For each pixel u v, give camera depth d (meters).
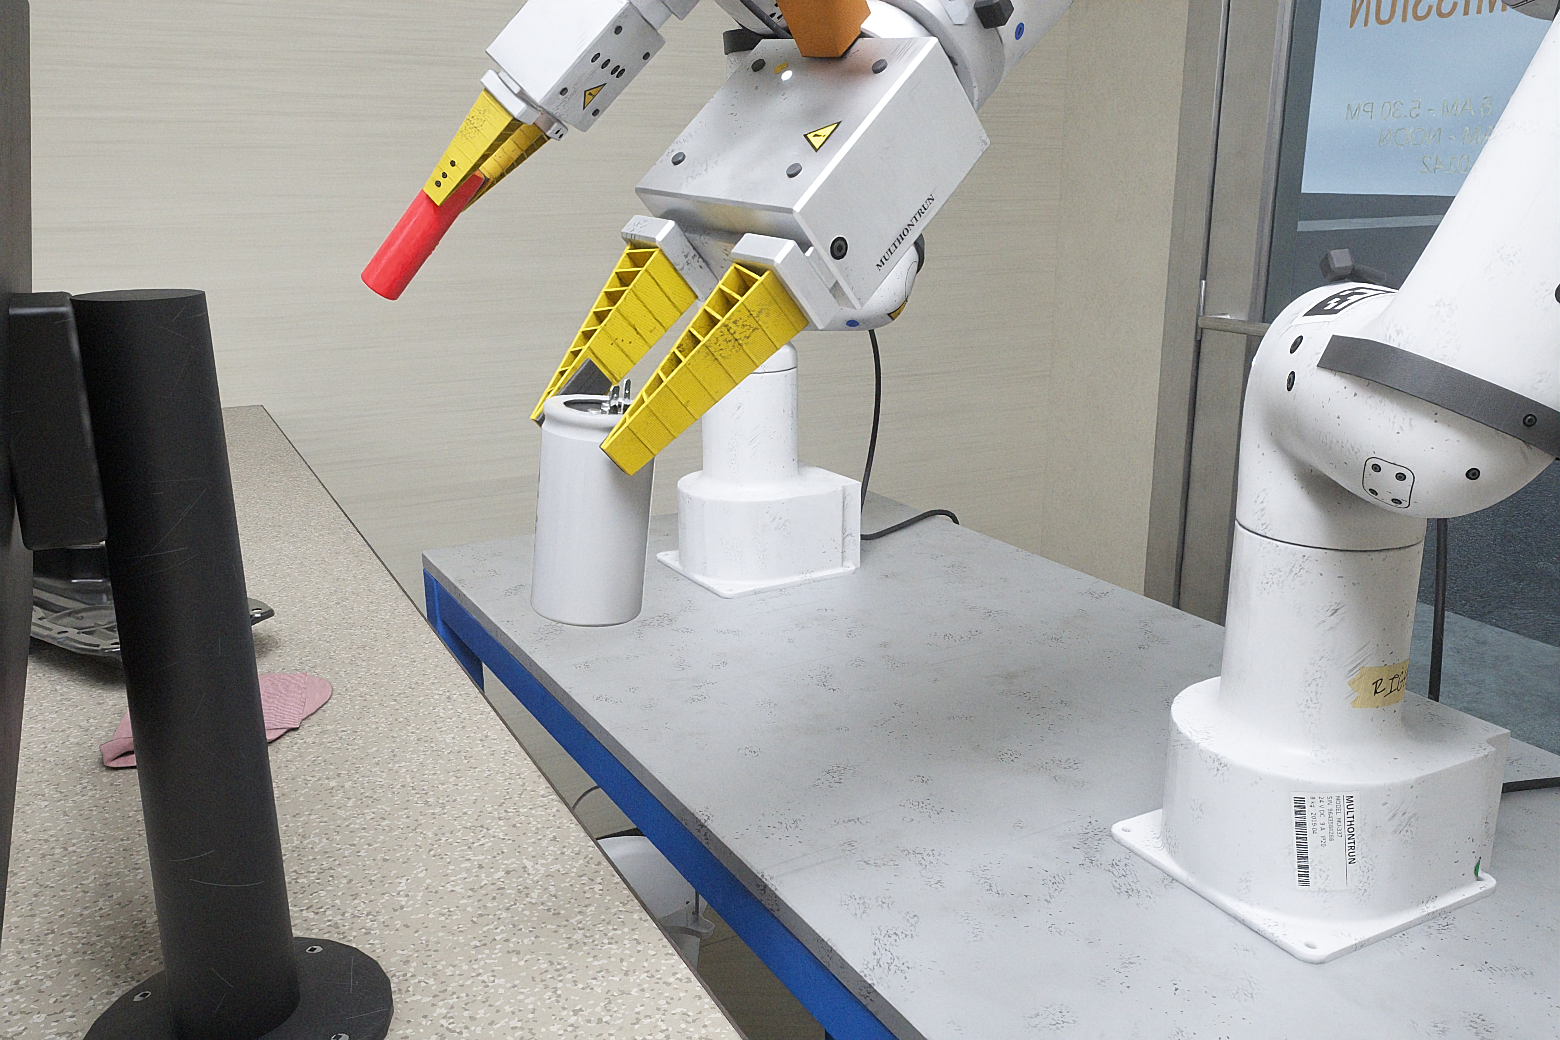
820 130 0.467
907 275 0.997
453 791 0.729
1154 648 0.915
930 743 0.769
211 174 1.789
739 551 1.036
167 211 1.775
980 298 2.447
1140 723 0.795
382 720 0.822
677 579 1.071
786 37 0.862
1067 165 2.445
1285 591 0.570
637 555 0.480
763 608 1.001
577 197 2.037
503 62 0.843
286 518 1.286
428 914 0.611
